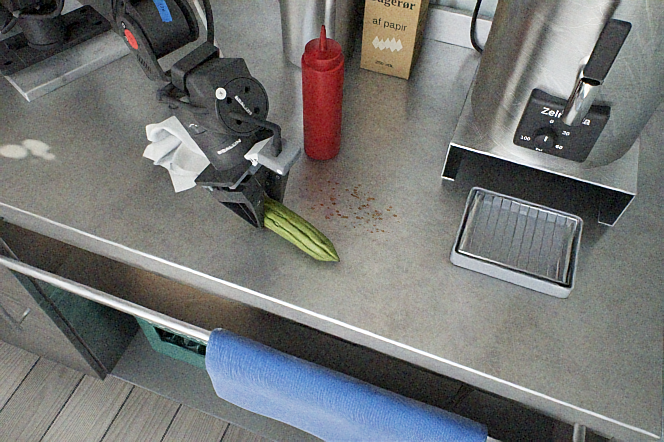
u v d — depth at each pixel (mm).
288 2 862
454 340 668
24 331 1309
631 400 632
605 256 743
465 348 662
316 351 1015
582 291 711
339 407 707
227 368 738
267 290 701
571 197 801
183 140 808
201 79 540
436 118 889
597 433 703
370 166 826
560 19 594
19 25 970
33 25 888
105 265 1110
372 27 887
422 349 660
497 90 718
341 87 739
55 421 1478
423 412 679
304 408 749
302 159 831
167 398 1518
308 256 732
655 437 611
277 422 1365
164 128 802
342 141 855
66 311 1171
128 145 839
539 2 604
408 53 900
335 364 1002
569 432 861
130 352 1461
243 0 1062
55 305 1131
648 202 799
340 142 853
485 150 755
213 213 769
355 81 936
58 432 1462
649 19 559
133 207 772
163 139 815
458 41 991
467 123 784
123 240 740
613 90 631
